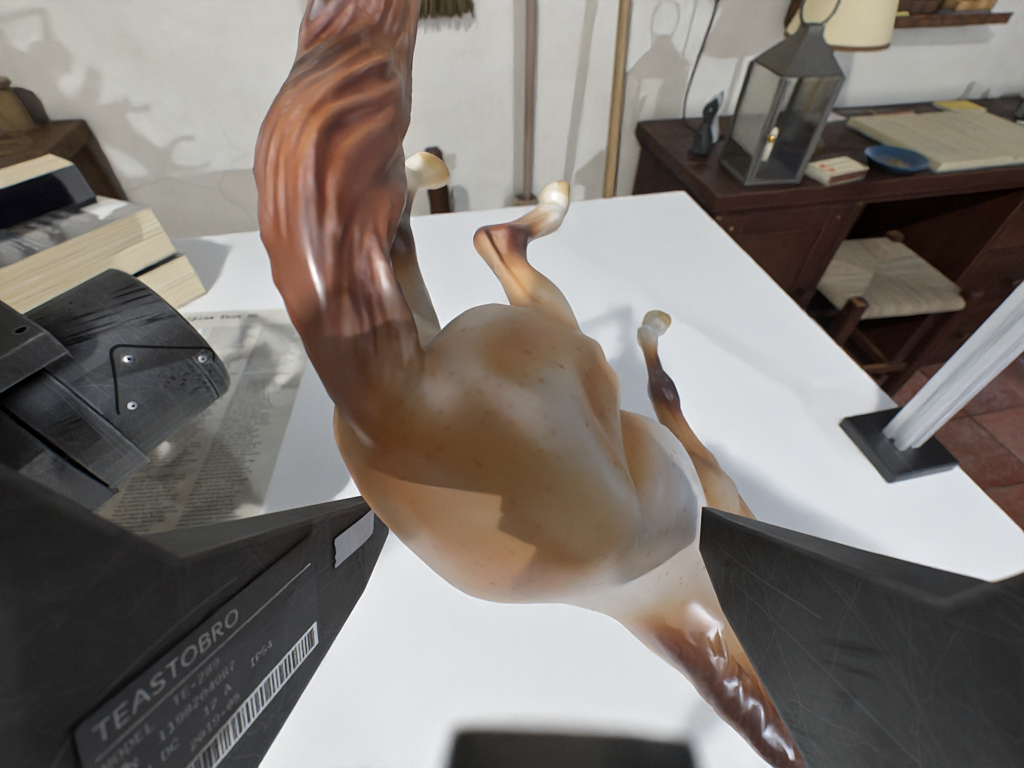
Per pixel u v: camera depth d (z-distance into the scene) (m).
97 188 1.063
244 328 0.481
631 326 0.492
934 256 1.453
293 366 0.445
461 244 0.596
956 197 1.369
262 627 0.067
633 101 1.245
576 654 0.284
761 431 0.401
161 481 0.360
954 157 1.090
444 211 1.083
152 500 0.349
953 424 1.578
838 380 0.443
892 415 0.399
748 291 0.537
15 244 0.406
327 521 0.082
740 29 1.178
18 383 0.148
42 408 0.149
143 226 0.449
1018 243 1.337
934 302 1.284
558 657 0.283
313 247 0.067
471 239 0.604
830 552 0.069
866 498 0.359
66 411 0.153
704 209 1.079
